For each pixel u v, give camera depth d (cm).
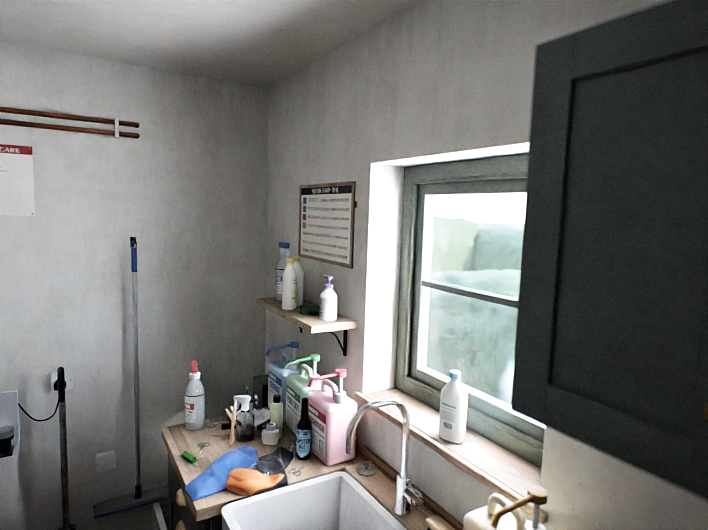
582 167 71.2
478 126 128.0
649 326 63.6
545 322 76.6
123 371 235.0
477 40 127.4
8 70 199.1
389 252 182.0
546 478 112.7
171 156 235.8
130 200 228.4
